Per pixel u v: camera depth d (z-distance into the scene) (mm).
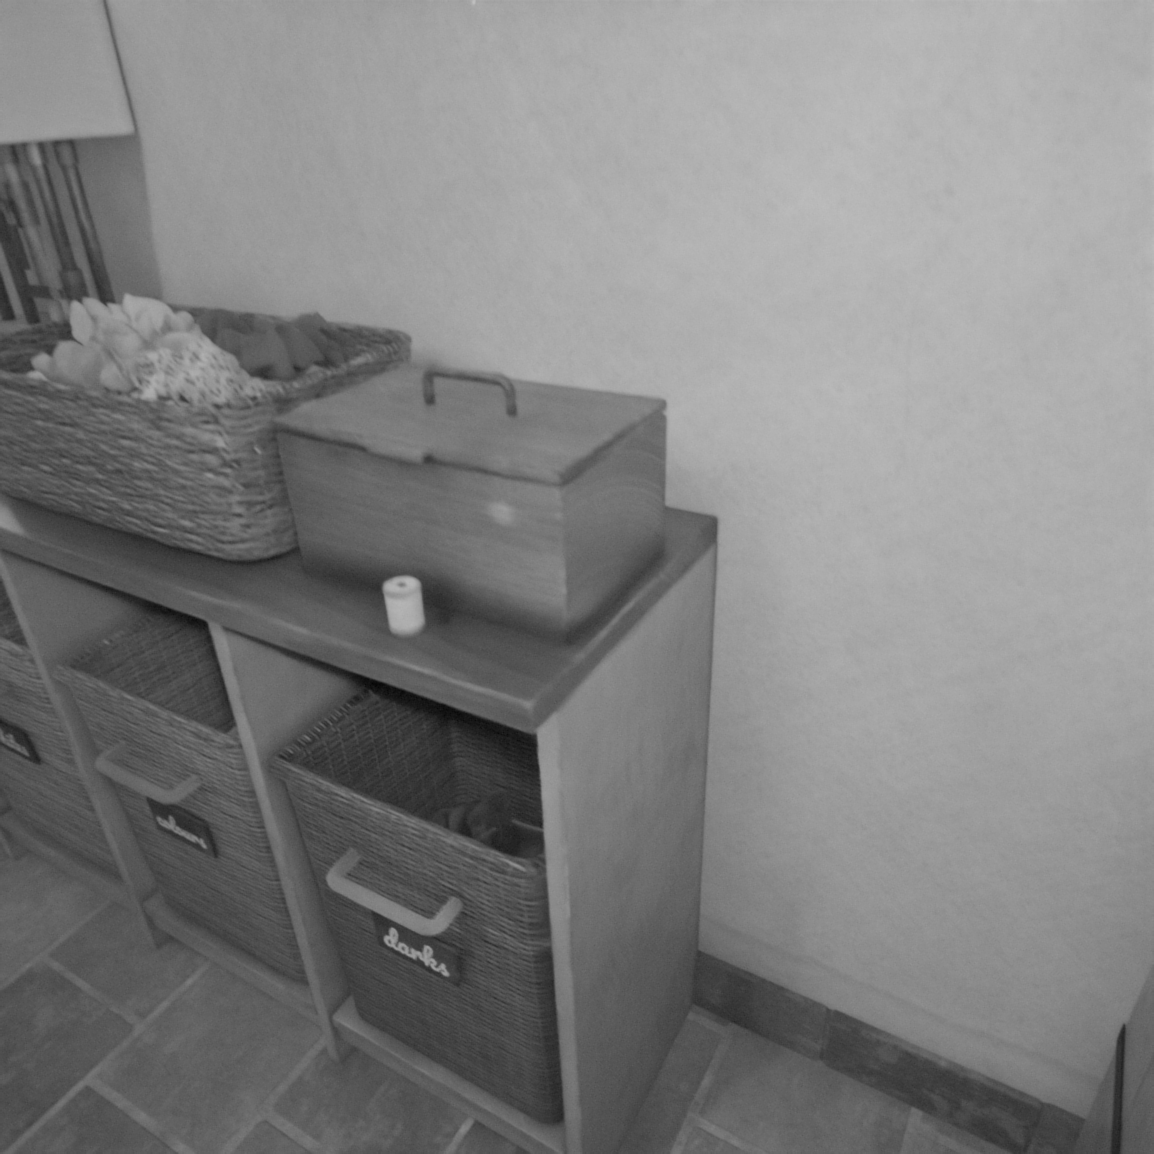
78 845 1457
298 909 1103
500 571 727
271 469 838
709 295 840
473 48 850
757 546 934
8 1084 1255
